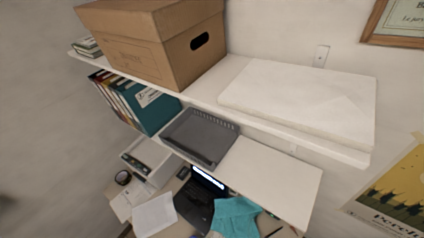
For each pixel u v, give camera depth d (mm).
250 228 961
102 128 1188
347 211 825
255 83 425
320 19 412
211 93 451
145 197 1210
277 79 426
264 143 858
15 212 943
